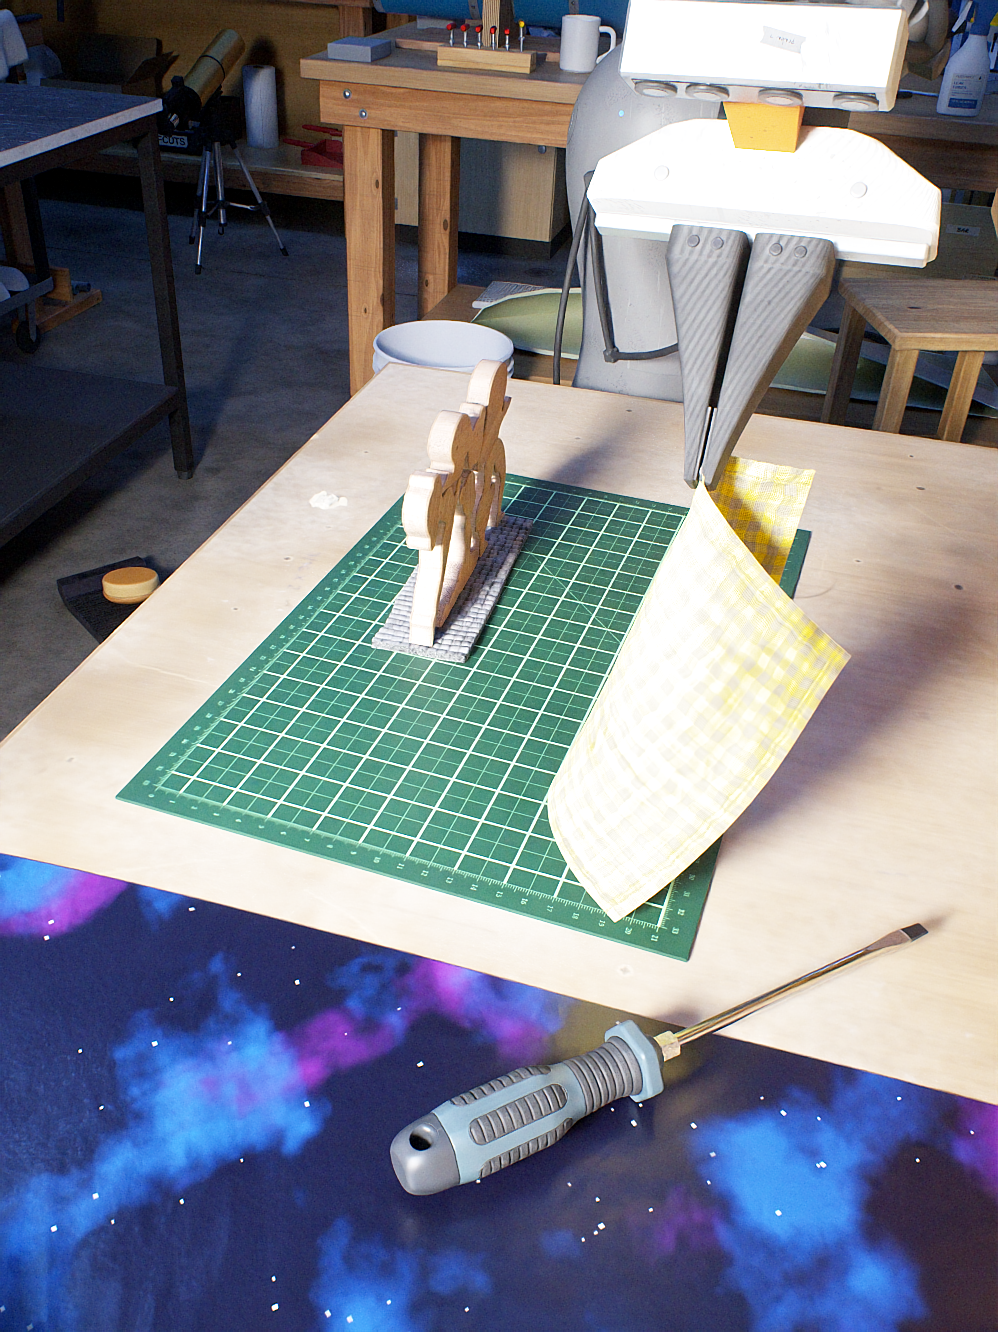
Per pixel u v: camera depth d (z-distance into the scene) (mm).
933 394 2856
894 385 2109
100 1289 414
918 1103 490
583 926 561
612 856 535
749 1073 499
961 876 604
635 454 1005
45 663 2175
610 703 511
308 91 4918
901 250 441
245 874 582
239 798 624
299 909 565
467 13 2762
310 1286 418
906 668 757
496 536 859
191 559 829
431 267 3313
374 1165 457
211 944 543
